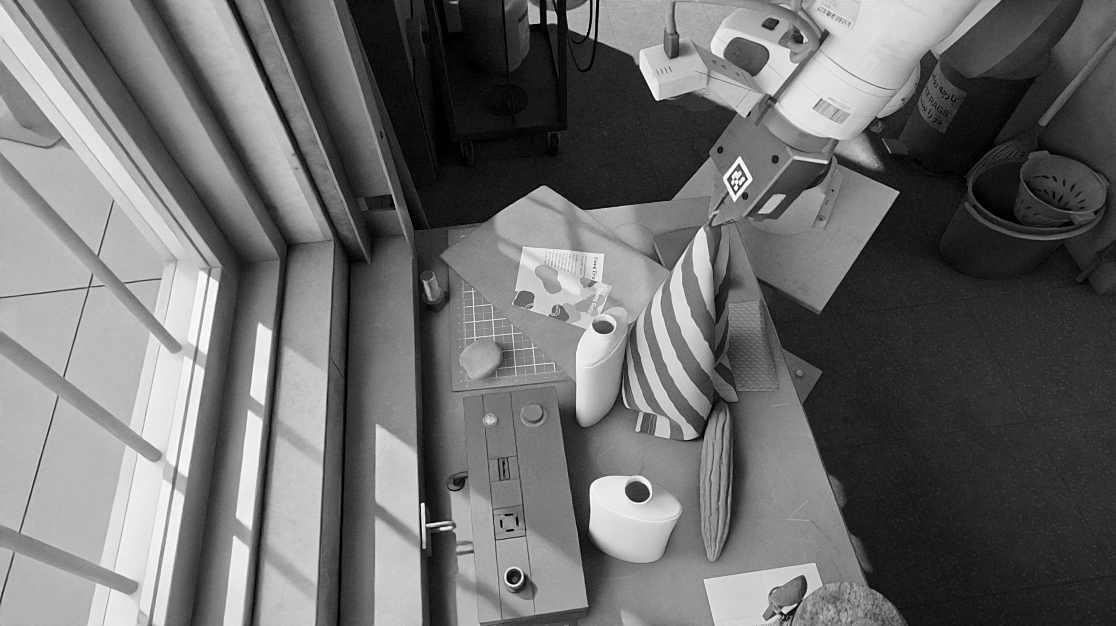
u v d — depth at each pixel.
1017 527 1.717
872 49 0.452
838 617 0.606
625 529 0.677
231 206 0.769
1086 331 2.017
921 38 0.442
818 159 0.529
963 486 1.776
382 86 2.037
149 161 0.653
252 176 0.783
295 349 0.800
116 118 0.608
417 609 0.706
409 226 0.938
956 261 2.124
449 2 2.962
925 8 0.425
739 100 0.489
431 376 0.908
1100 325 2.027
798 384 1.930
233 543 0.665
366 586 0.719
